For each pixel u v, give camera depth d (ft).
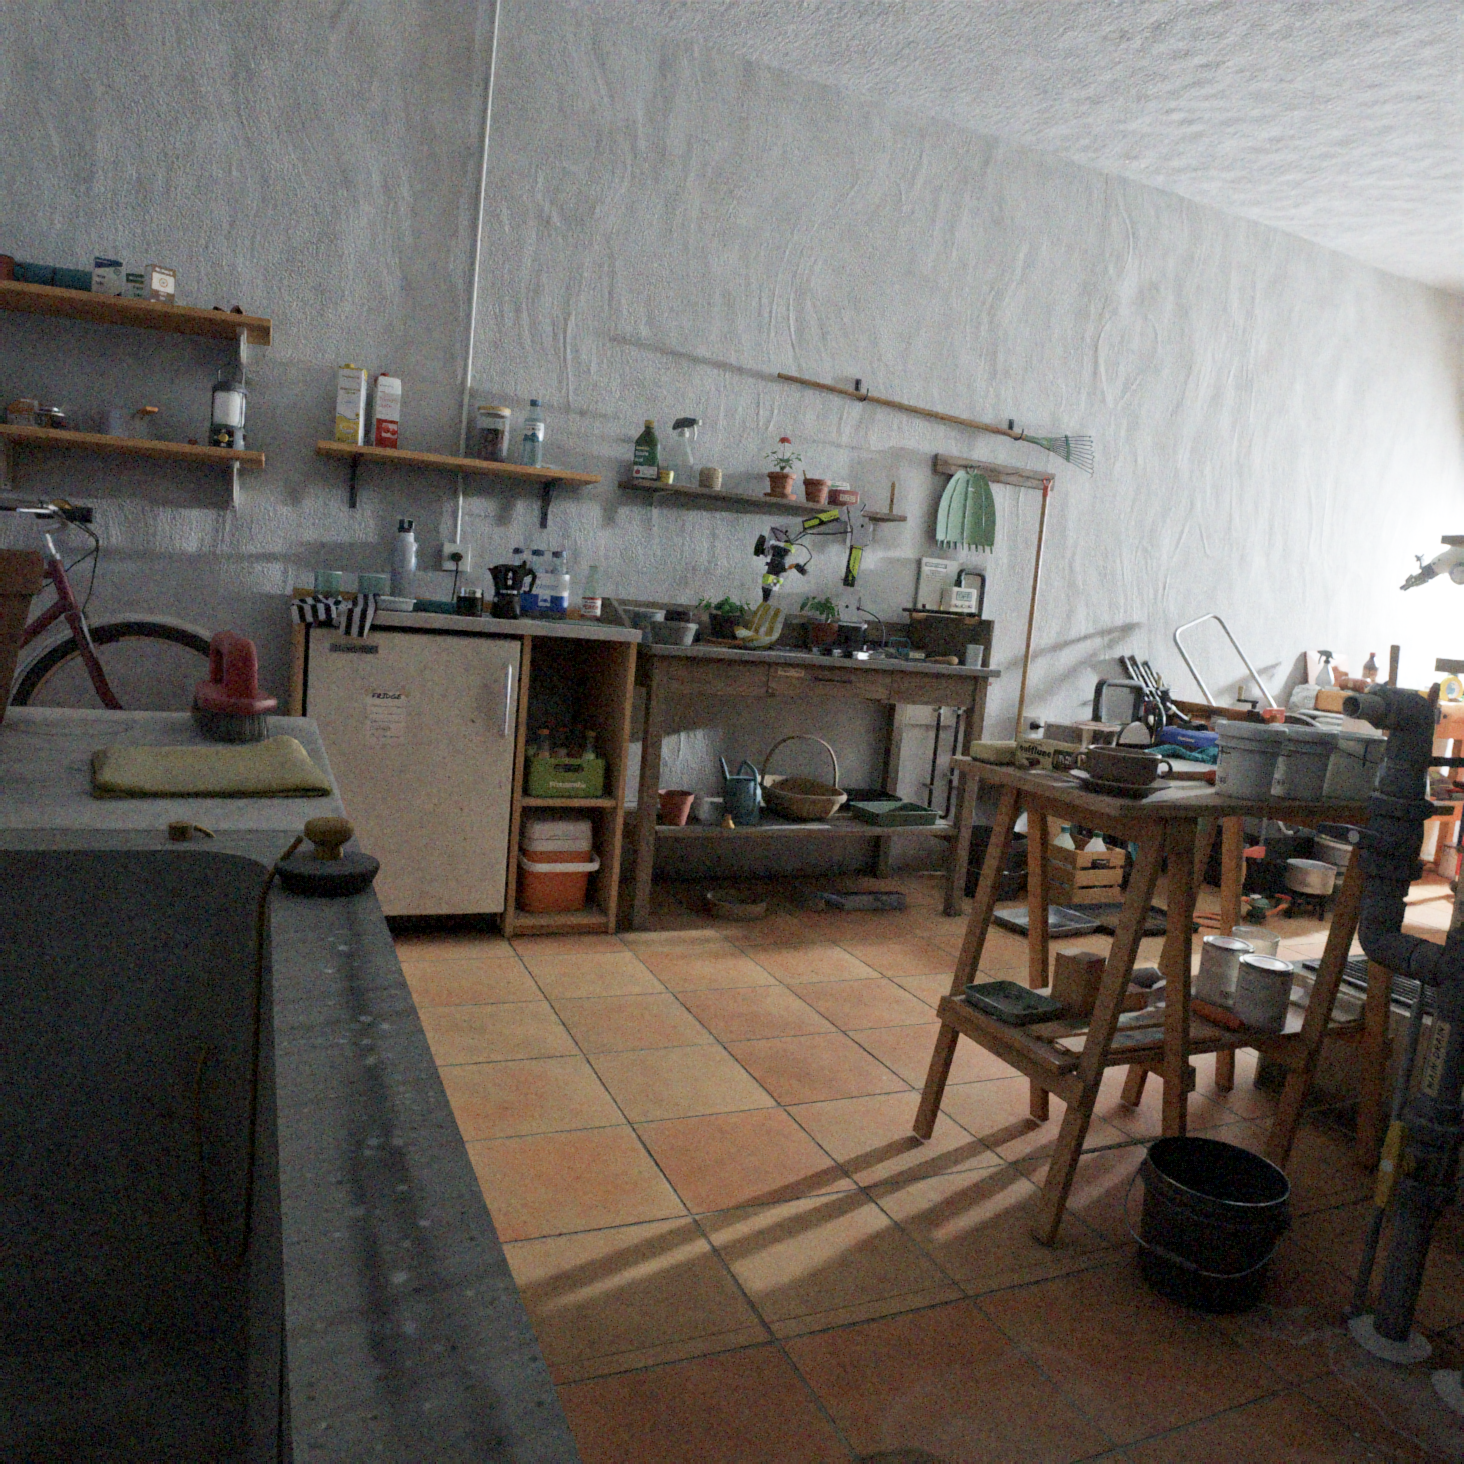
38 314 9.461
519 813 9.959
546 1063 7.466
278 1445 0.739
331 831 1.592
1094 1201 6.222
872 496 13.133
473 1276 0.738
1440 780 16.069
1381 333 16.138
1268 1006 6.439
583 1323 4.787
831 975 9.845
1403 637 17.470
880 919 11.824
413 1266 0.742
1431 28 9.585
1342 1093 7.369
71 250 9.486
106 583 10.018
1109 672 15.008
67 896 1.696
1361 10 9.463
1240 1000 6.555
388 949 1.383
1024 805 6.637
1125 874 13.932
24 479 9.626
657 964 9.731
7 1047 1.682
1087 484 14.407
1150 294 14.283
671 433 12.013
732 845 13.055
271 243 10.144
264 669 10.691
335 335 10.503
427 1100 0.989
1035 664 14.478
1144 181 13.907
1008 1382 4.617
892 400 12.840
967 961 6.756
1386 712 4.933
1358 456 16.431
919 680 11.609
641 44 11.253
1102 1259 5.625
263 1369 1.023
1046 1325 5.037
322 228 10.305
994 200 13.171
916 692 11.616
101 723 2.964
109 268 9.000
